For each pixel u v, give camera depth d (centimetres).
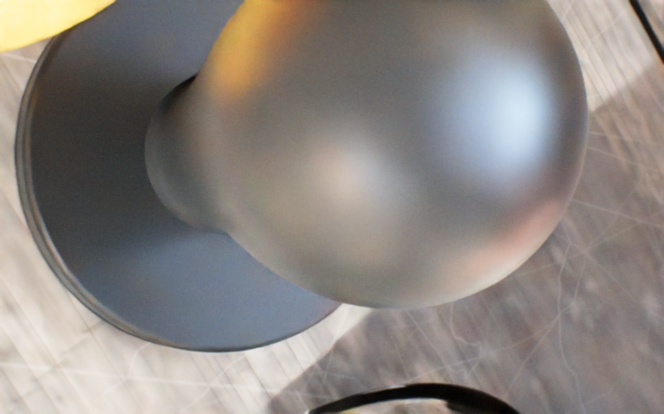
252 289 20.0
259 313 20.1
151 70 19.5
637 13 24.0
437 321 22.1
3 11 14.8
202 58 19.8
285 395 21.3
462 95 12.3
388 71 12.1
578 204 23.0
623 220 23.3
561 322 22.9
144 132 19.5
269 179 12.6
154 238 19.5
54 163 19.1
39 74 19.0
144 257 19.5
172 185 18.6
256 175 12.7
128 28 19.4
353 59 12.2
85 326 20.2
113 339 20.4
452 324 22.2
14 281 19.9
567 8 23.0
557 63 12.8
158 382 20.6
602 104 23.2
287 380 21.3
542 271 22.8
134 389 20.5
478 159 12.3
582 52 23.1
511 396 22.6
